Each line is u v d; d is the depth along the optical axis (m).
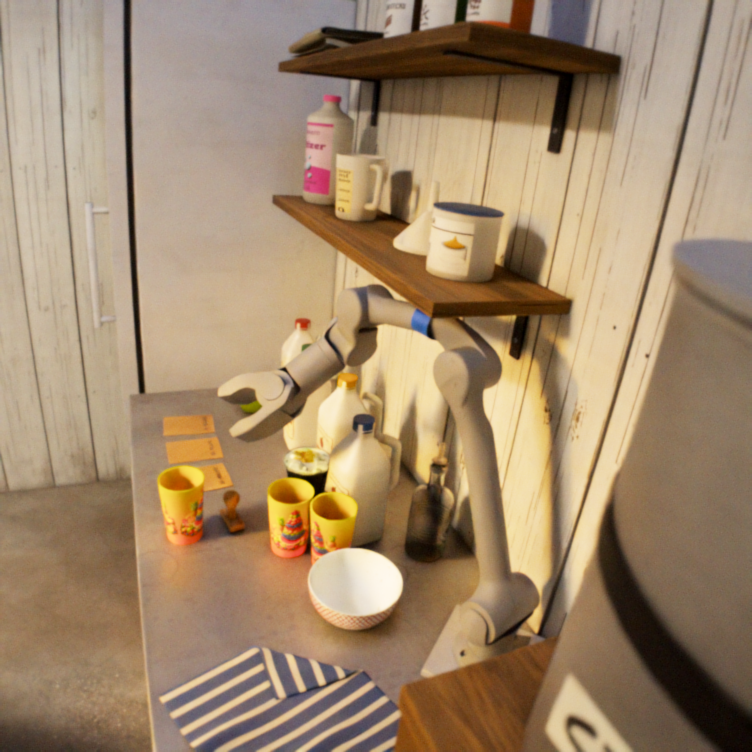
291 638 0.871
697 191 0.597
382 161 1.169
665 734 0.234
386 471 1.034
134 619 1.754
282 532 1.008
